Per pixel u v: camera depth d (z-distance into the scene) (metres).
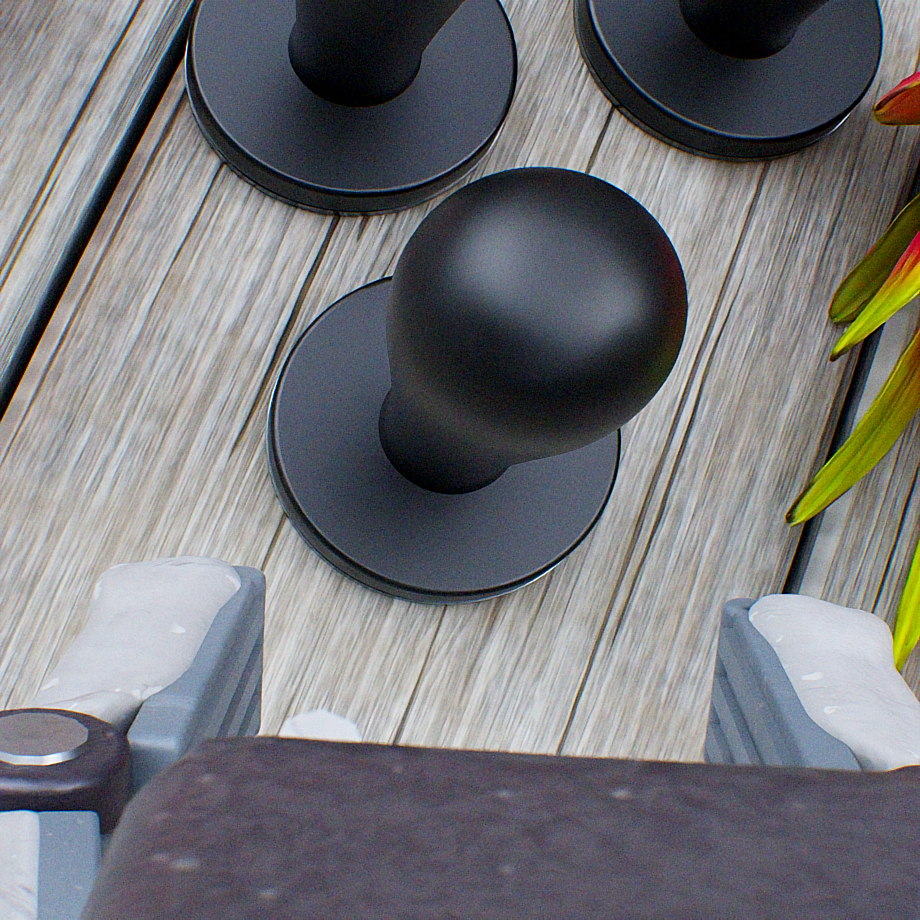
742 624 0.137
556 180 0.214
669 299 0.214
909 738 0.116
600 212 0.212
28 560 0.278
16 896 0.088
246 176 0.298
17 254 0.291
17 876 0.090
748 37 0.305
